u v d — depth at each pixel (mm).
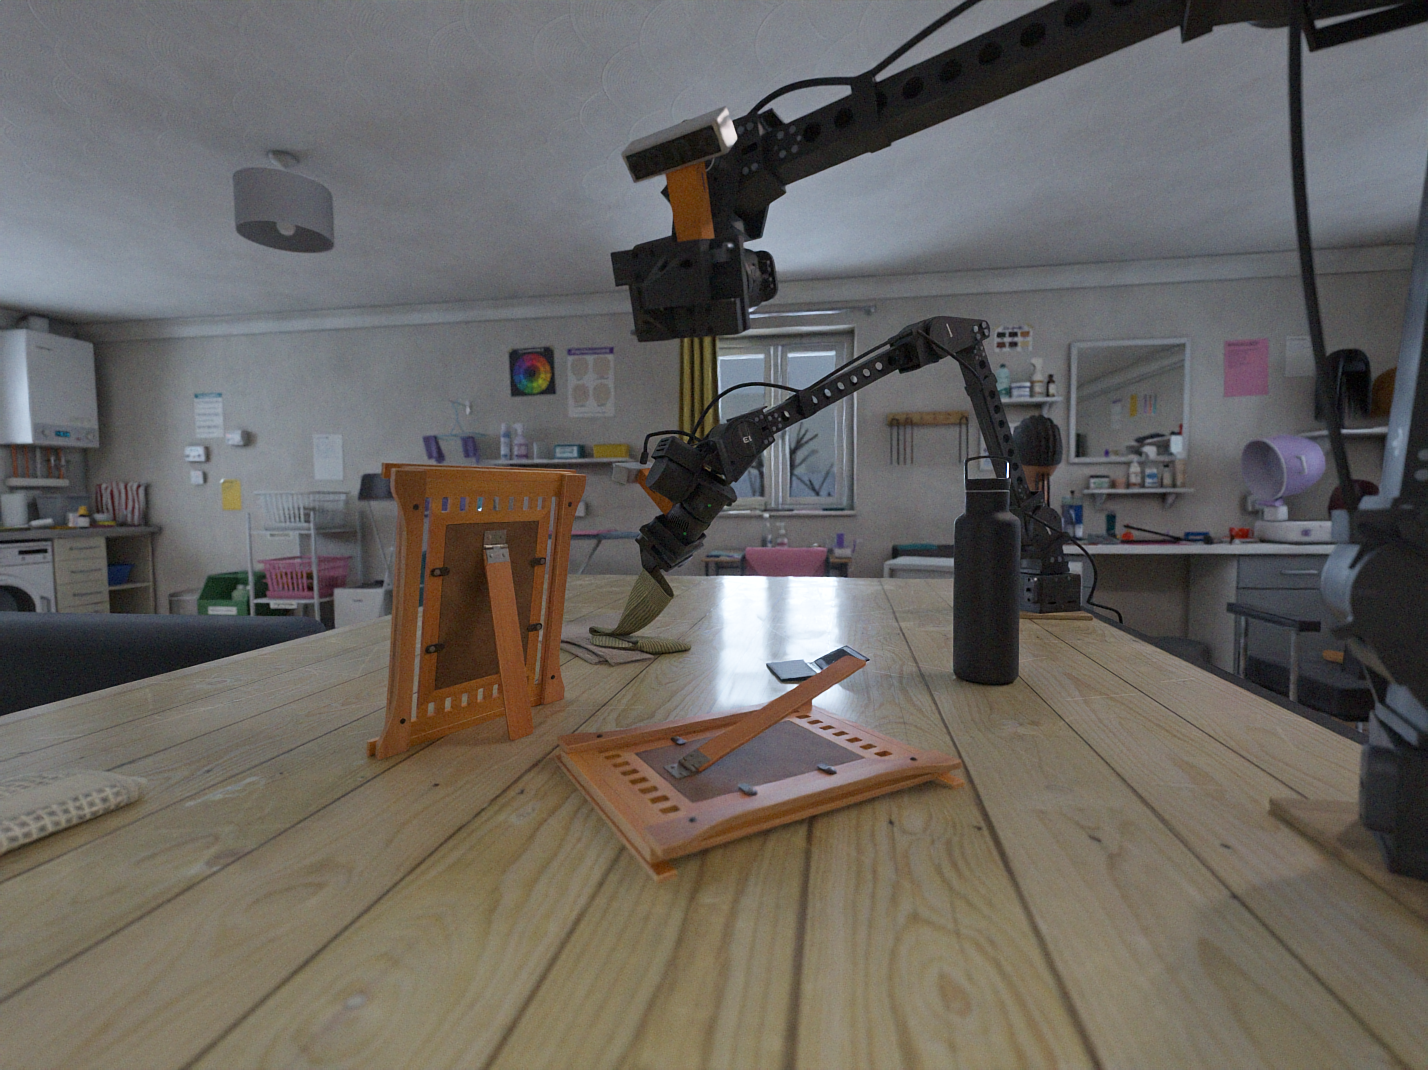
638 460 4074
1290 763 534
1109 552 3267
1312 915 342
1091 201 2802
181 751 588
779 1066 255
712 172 554
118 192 2620
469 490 588
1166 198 2781
